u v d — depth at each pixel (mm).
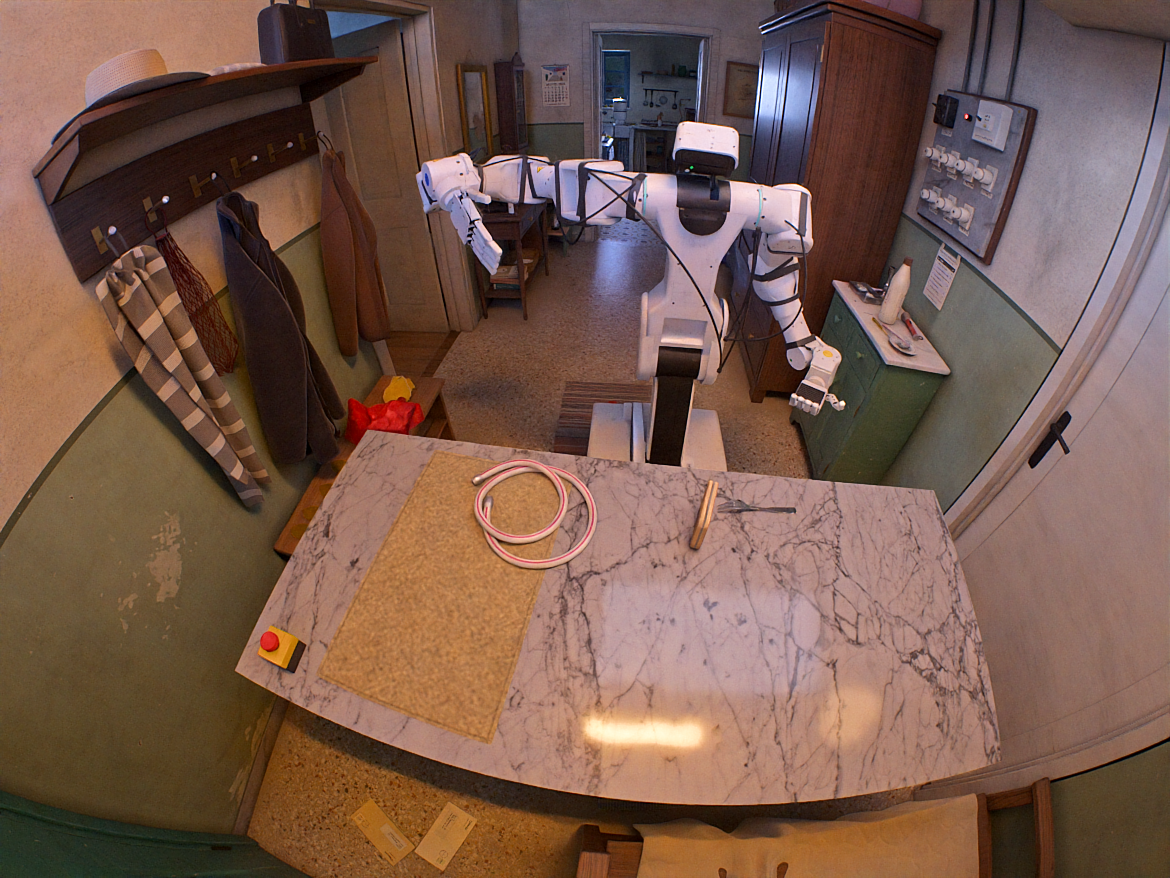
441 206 785
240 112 773
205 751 750
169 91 382
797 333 1128
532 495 978
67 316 460
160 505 756
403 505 957
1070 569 621
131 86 297
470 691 662
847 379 1564
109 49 316
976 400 1047
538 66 2913
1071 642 549
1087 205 495
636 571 841
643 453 1386
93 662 482
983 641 896
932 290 1280
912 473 1403
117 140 453
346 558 853
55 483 457
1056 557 682
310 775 997
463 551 873
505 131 2782
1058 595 643
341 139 1965
